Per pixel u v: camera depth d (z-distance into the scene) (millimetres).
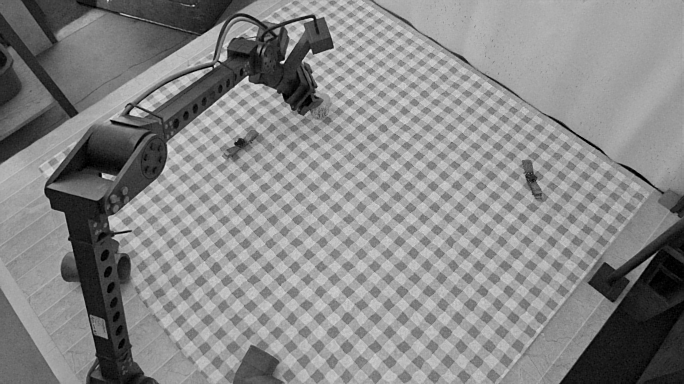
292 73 1039
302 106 1074
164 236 1046
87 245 576
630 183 1085
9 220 1078
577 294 966
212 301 969
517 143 1145
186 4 2218
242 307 963
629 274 984
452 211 1061
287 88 1048
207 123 1196
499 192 1081
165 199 1092
